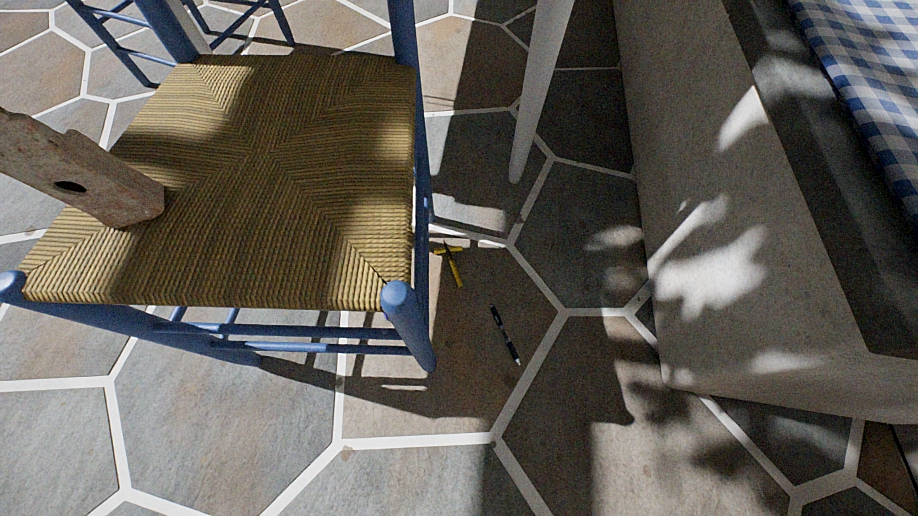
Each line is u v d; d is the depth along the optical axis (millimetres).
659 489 606
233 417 670
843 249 354
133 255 334
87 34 1316
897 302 306
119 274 326
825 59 446
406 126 418
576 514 590
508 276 807
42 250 340
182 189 377
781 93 458
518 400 683
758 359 464
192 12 1236
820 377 438
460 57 1215
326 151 399
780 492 601
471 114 1073
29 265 332
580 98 1104
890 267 321
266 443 648
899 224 344
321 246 335
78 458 640
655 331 741
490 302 777
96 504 607
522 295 784
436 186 938
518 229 875
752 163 519
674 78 787
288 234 342
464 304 776
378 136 408
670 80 804
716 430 648
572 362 711
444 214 893
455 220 884
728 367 516
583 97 1106
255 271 325
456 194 924
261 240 339
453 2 1398
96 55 1251
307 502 603
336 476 621
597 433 648
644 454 631
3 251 858
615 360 712
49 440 655
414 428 657
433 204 820
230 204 364
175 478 623
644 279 800
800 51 482
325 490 611
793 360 418
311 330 452
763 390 555
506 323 753
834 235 365
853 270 342
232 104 441
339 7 1388
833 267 363
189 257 332
